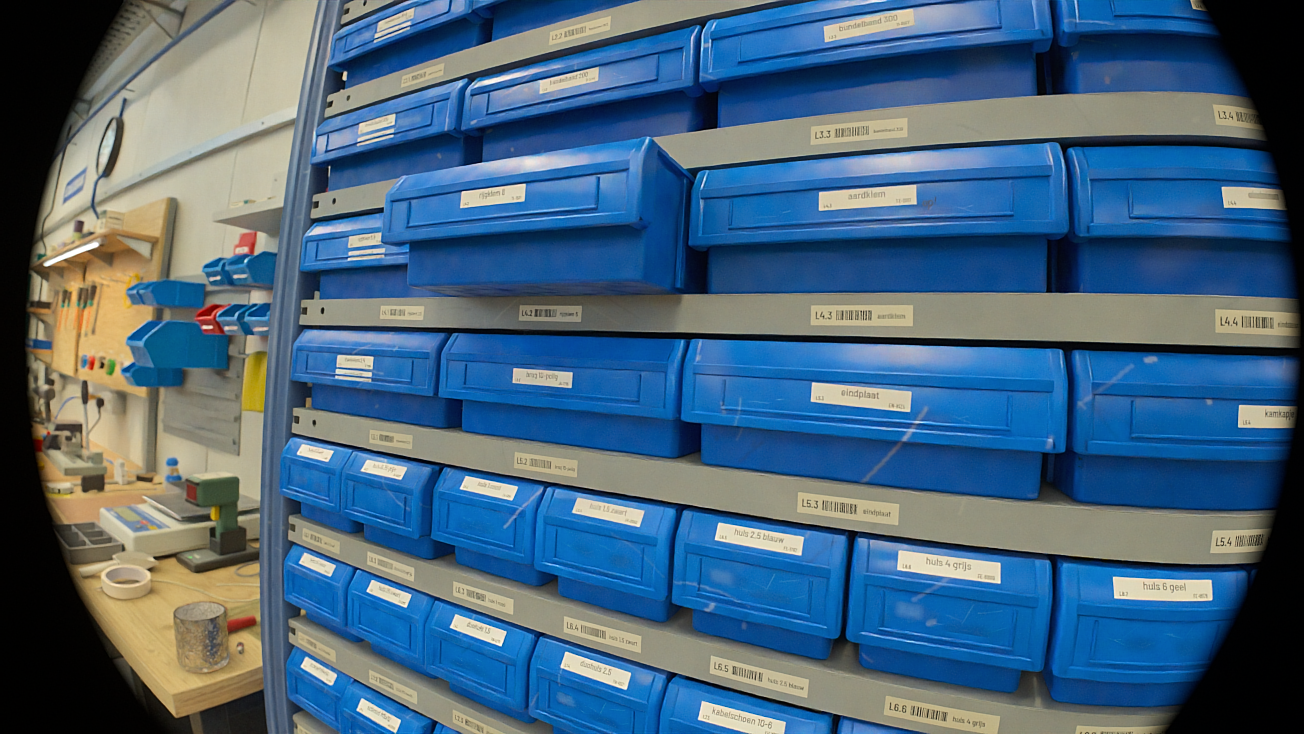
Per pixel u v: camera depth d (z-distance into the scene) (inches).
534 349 17.61
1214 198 10.26
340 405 22.52
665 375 15.44
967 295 12.66
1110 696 10.80
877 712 12.71
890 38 13.30
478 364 18.36
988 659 11.48
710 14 16.01
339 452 21.31
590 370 16.50
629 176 13.03
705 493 15.02
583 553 16.02
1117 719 10.40
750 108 15.66
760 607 13.72
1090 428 11.11
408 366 19.77
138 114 80.30
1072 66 12.10
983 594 11.68
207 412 58.42
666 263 15.03
